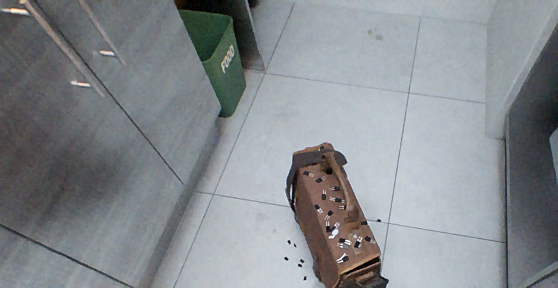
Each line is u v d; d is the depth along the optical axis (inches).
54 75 22.54
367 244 29.43
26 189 22.01
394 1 61.12
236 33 50.73
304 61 57.37
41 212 23.23
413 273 41.18
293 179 36.47
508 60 45.11
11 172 20.96
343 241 29.01
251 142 49.81
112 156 28.37
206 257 42.02
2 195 20.68
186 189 43.89
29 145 21.73
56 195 24.09
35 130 21.94
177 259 41.88
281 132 50.64
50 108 22.65
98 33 25.19
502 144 49.79
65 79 23.32
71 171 24.92
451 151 49.22
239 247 42.61
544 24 34.94
